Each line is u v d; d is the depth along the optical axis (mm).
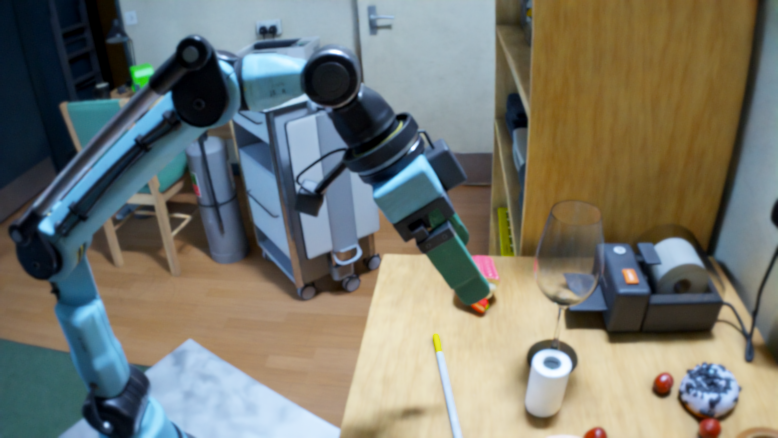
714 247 848
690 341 645
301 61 406
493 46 2617
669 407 553
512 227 1095
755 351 606
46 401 1672
